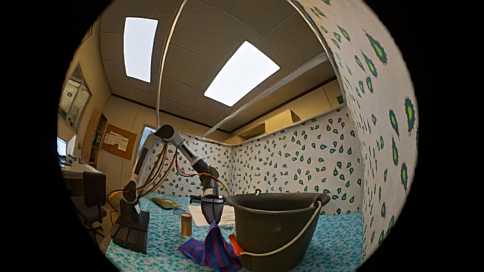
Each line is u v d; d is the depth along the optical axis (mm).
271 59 1152
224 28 832
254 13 656
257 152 1219
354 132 470
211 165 1387
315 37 741
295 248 140
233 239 228
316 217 174
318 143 704
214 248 197
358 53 88
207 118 2648
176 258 149
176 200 849
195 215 594
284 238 153
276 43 950
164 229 304
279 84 547
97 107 1004
